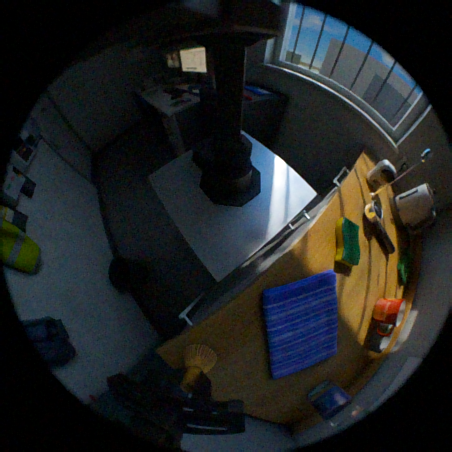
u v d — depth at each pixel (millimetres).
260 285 232
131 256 1079
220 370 172
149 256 1092
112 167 1421
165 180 434
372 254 252
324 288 215
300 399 123
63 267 365
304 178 1038
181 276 1057
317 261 247
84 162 1043
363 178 336
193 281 1050
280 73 469
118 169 1403
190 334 198
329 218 278
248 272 480
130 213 1210
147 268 1058
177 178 437
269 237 385
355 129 423
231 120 197
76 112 573
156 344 690
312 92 452
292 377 160
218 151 302
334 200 295
